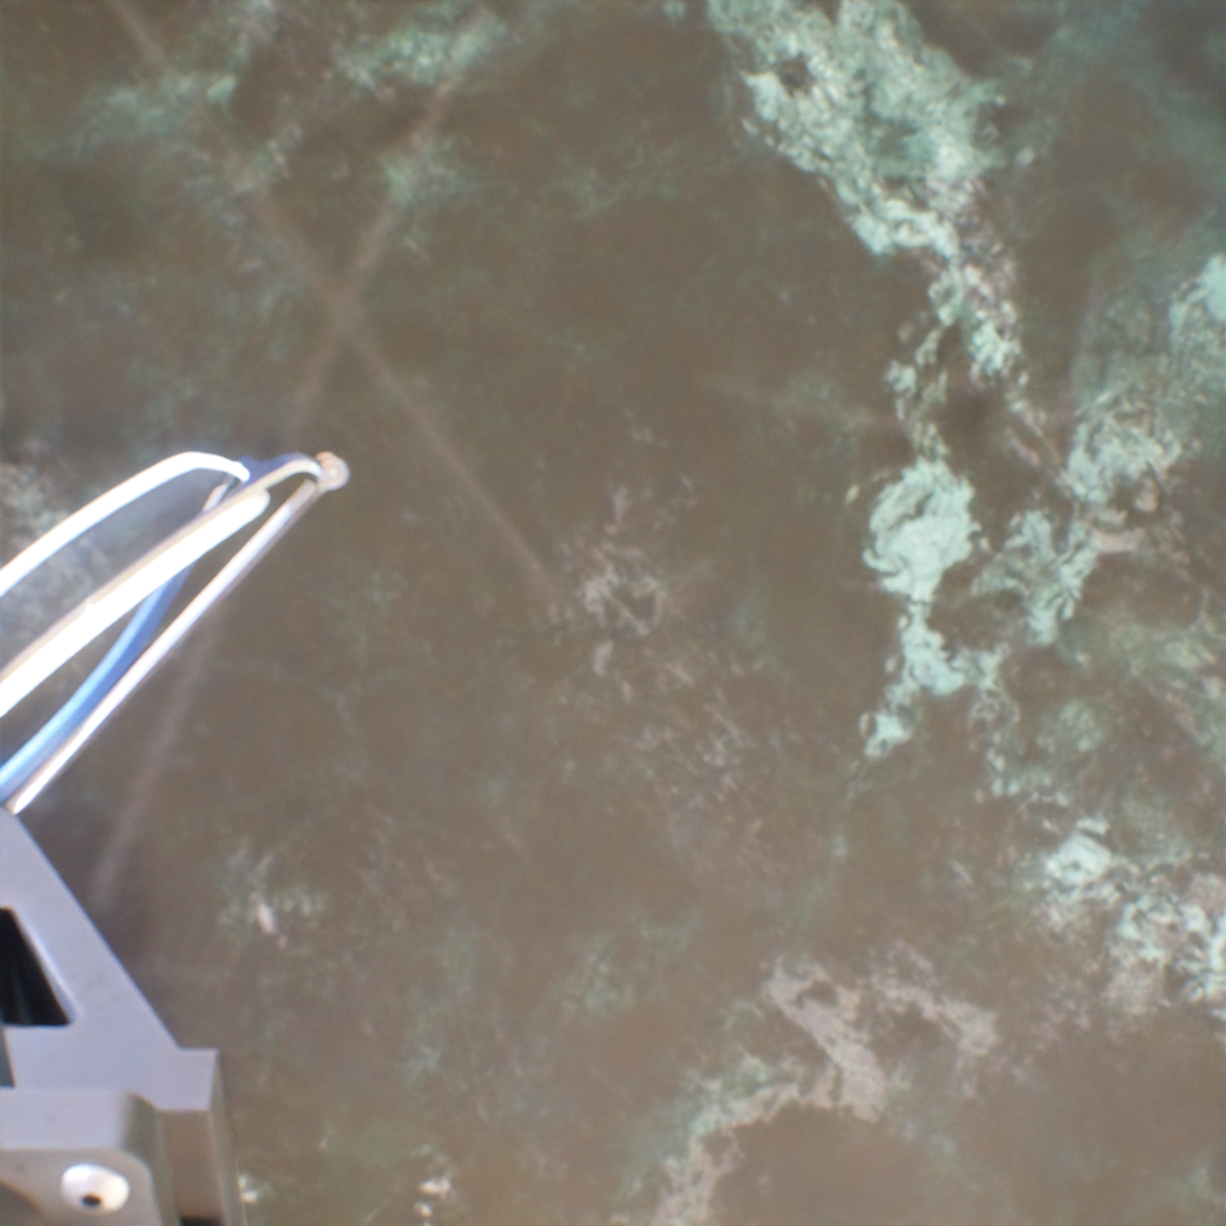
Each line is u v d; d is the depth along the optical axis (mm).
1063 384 439
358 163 417
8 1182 323
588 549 428
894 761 440
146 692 419
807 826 438
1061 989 448
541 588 428
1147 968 450
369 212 418
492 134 420
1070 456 440
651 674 432
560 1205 437
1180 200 439
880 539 436
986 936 445
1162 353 441
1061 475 440
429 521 424
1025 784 444
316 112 415
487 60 419
